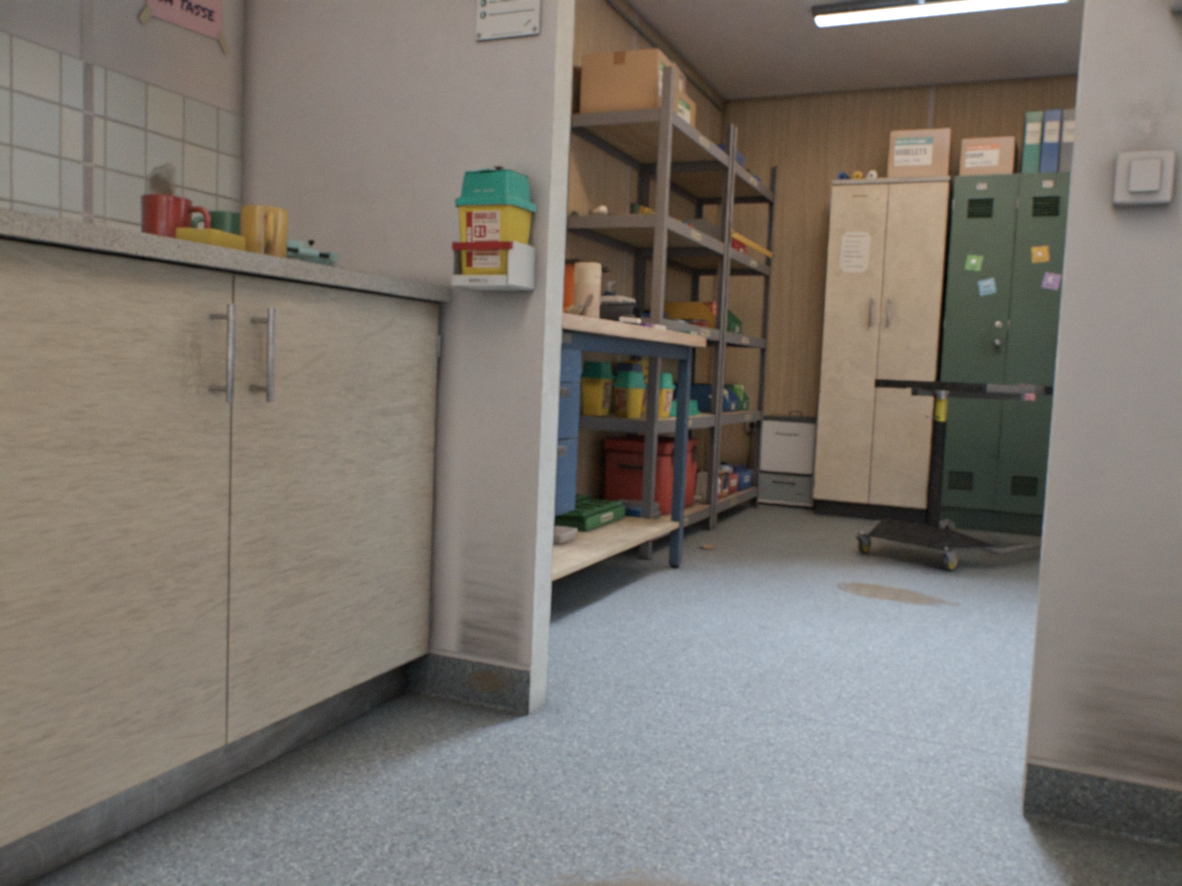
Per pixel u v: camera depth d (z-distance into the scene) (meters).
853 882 1.422
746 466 5.896
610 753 1.862
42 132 1.817
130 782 1.401
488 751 1.846
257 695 1.633
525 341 2.008
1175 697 1.566
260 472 1.602
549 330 2.012
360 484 1.854
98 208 1.938
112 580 1.348
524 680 2.049
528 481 2.023
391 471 1.945
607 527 3.437
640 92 3.758
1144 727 1.586
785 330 5.757
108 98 1.942
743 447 5.897
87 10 1.885
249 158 2.277
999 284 4.817
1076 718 1.627
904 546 4.369
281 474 1.649
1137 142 1.548
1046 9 4.222
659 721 2.044
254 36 2.252
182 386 1.438
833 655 2.590
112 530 1.342
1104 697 1.608
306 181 2.214
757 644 2.665
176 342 1.422
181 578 1.462
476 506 2.076
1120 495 1.583
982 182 4.825
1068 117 4.778
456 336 2.075
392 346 1.918
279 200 2.248
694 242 4.413
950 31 4.534
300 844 1.463
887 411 5.075
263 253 1.645
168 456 1.423
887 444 5.083
